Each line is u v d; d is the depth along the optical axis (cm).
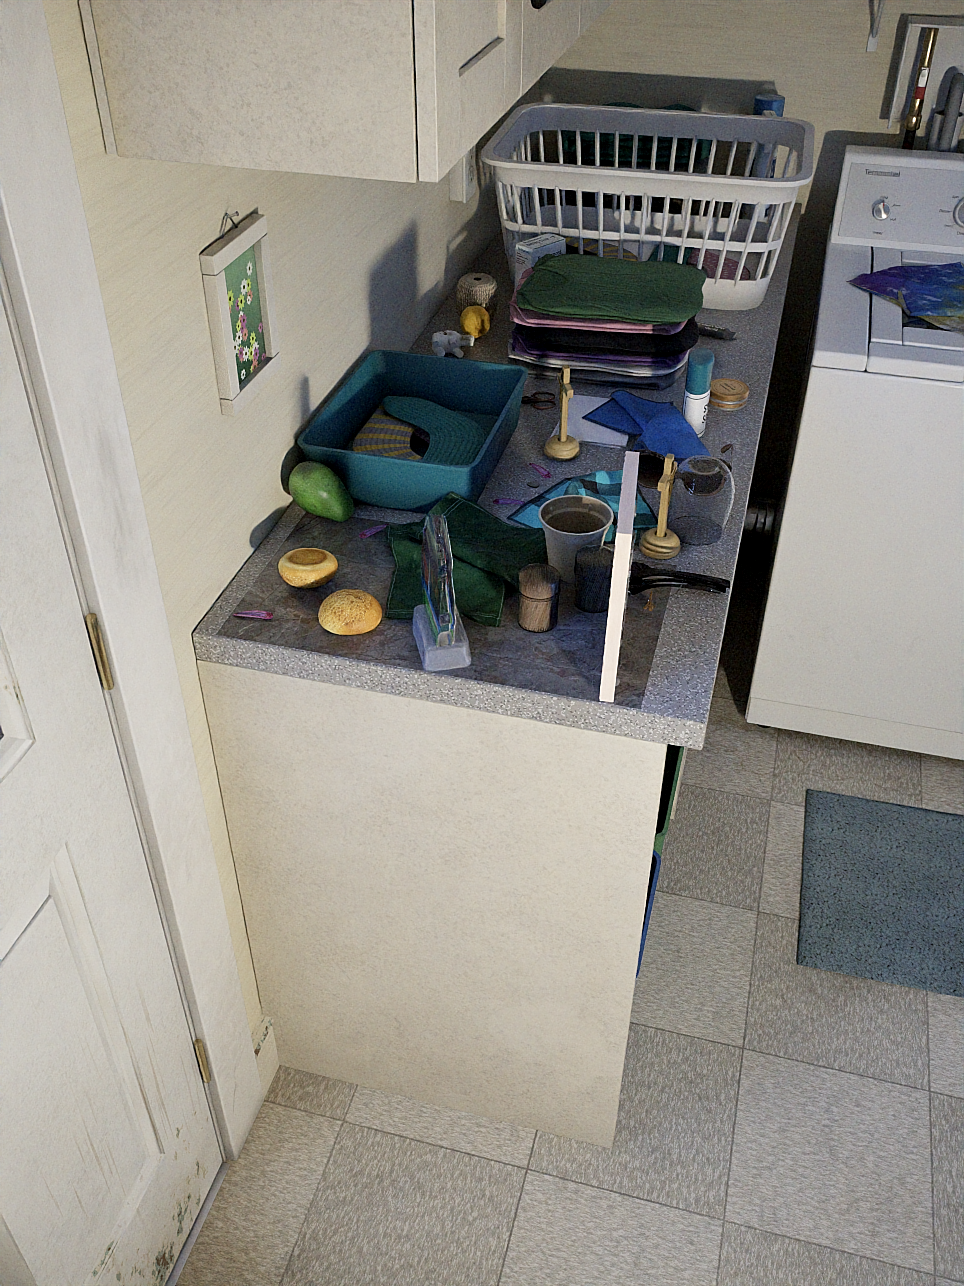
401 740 144.7
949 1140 189.1
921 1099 194.7
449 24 99.1
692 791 250.3
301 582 147.2
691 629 144.1
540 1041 175.2
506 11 115.3
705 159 270.4
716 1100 194.4
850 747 261.1
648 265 203.9
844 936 219.9
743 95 260.4
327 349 171.4
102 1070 140.6
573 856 149.1
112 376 114.0
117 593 121.6
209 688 148.1
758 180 202.1
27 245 98.2
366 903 166.2
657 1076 197.8
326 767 151.2
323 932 173.0
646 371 193.0
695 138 237.8
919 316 219.0
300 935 175.0
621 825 143.5
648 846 144.4
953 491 216.3
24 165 96.1
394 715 142.4
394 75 98.6
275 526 162.1
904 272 235.8
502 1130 190.2
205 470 140.2
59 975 127.2
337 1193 182.1
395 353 185.1
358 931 170.6
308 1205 180.6
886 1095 195.2
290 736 149.5
